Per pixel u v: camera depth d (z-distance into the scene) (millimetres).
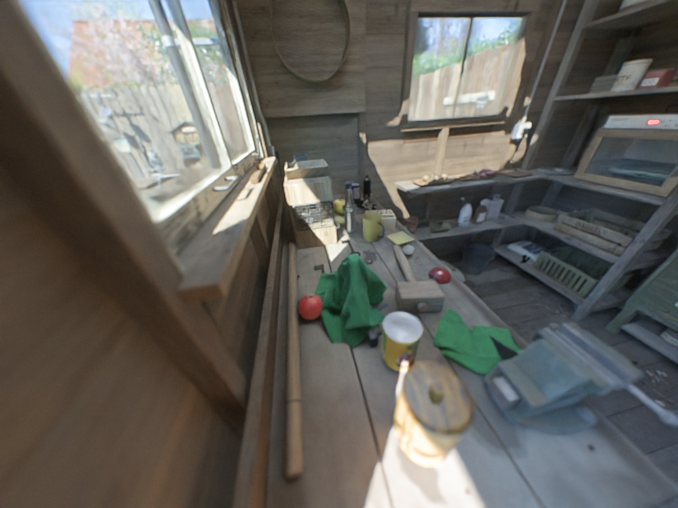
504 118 1490
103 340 203
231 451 400
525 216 1826
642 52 1354
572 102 1477
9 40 133
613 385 301
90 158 173
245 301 604
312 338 531
